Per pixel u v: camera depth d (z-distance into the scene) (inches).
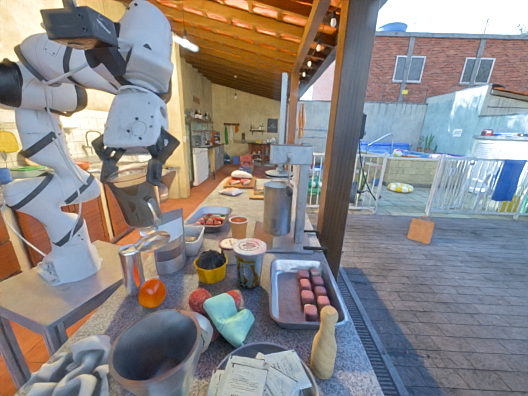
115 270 36.00
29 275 34.14
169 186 180.44
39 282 32.71
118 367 11.37
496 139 211.56
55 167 29.50
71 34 11.20
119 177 16.06
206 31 148.00
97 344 19.14
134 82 15.62
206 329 16.76
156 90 16.63
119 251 26.17
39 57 20.75
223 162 357.50
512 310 76.37
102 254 40.35
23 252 68.03
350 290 83.36
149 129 15.23
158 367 13.75
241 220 41.13
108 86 23.22
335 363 20.36
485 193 157.77
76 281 33.17
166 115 16.77
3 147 79.26
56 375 18.48
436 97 332.94
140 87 15.46
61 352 20.53
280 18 107.43
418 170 248.59
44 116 27.27
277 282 30.96
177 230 32.42
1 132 78.62
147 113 15.42
